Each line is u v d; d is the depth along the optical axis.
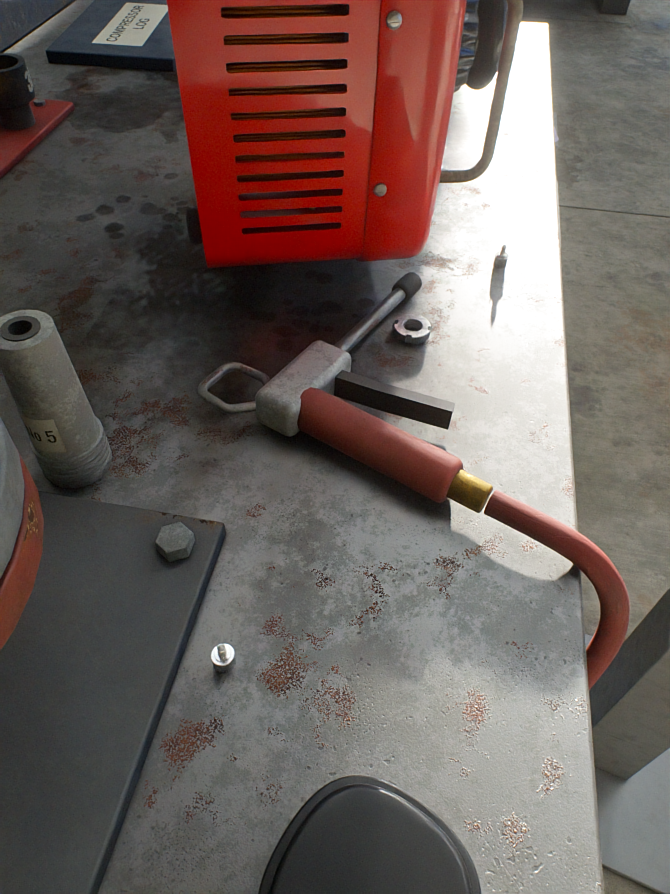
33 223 0.556
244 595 0.334
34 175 0.609
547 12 3.698
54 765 0.270
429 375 0.444
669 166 2.549
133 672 0.296
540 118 0.710
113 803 0.262
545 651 0.318
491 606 0.333
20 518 0.215
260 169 0.389
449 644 0.319
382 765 0.283
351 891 0.227
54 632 0.307
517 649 0.318
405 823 0.241
